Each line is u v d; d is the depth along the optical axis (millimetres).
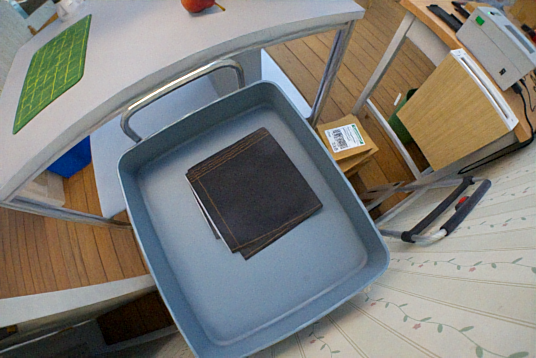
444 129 577
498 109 355
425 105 611
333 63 617
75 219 655
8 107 372
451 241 335
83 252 1038
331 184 382
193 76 297
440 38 472
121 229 982
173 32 388
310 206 373
